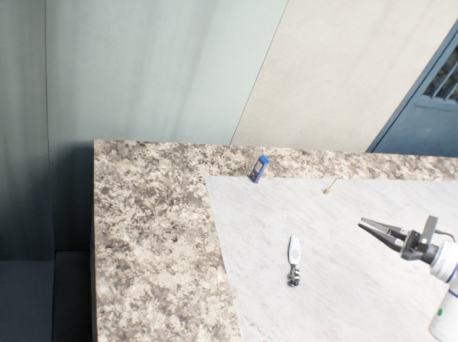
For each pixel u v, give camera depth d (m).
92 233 1.715
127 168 1.331
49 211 1.761
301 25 1.281
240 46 1.302
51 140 1.452
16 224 1.789
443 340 0.898
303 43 1.336
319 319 1.135
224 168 1.450
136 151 1.393
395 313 1.214
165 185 1.325
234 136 1.618
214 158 1.471
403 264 1.362
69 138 1.462
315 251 1.302
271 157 1.558
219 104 1.476
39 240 1.916
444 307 0.923
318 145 1.758
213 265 1.170
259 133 1.631
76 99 1.338
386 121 1.720
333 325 1.133
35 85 1.263
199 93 1.420
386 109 1.661
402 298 1.260
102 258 1.091
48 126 1.401
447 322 0.901
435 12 1.322
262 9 1.213
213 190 1.364
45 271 2.029
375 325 1.166
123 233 1.162
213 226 1.265
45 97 1.306
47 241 1.934
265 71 1.399
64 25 1.130
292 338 1.074
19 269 1.994
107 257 1.097
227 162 1.475
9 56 1.166
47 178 1.599
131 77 1.315
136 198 1.259
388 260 1.357
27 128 1.388
